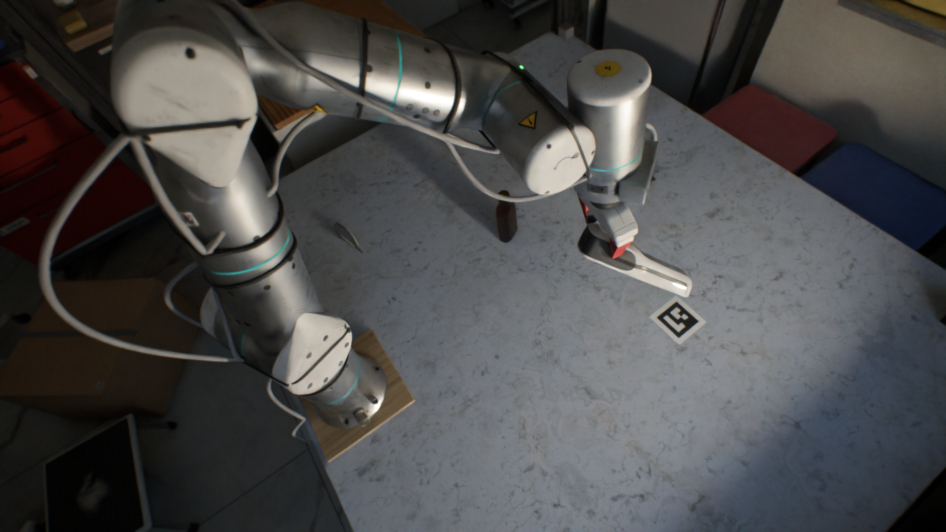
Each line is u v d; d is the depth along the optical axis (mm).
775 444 868
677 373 958
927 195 1312
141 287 1816
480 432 943
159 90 348
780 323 988
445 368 1024
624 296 1064
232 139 396
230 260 487
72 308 1797
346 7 1822
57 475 1542
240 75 371
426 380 1014
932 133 1311
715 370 952
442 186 1310
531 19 2982
